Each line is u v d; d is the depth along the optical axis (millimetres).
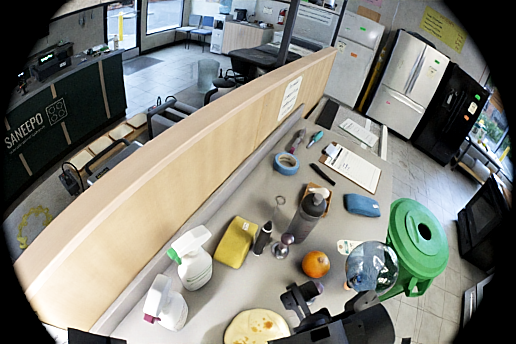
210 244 686
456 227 2181
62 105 1597
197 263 480
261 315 540
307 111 1573
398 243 1025
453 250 1903
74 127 1876
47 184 693
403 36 2376
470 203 2025
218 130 562
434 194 2562
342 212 864
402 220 1122
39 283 198
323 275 628
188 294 562
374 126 1648
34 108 1291
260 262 673
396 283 1064
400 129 3288
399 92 3012
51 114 1511
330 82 3541
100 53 1749
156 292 325
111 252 371
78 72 1598
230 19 4168
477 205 1954
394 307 1425
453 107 2507
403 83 2825
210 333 496
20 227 522
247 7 4001
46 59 1256
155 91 3078
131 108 2692
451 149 2884
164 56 4244
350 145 1210
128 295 446
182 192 544
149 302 311
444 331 1201
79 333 129
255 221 775
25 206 588
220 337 492
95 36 2909
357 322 186
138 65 3778
